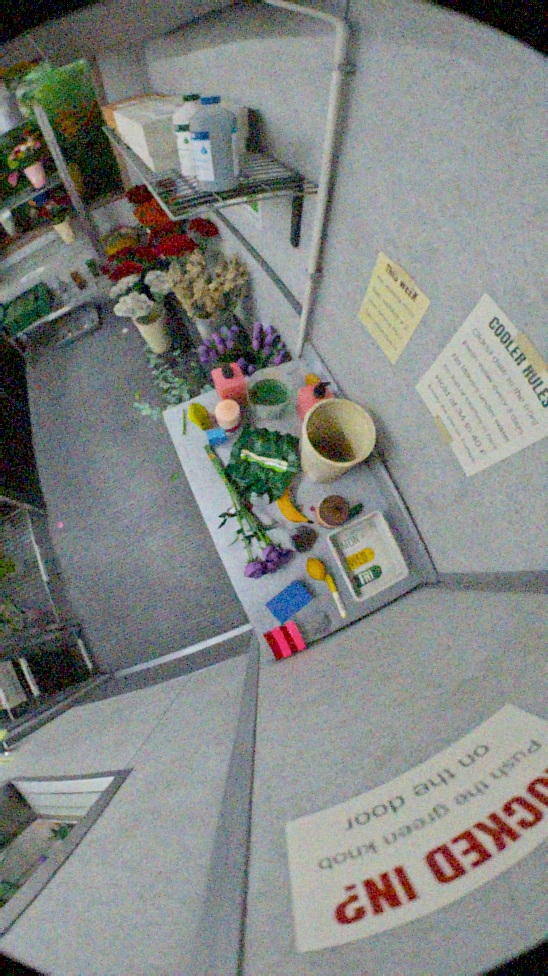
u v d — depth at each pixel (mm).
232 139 332
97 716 879
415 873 94
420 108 160
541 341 276
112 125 667
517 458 407
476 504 553
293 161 467
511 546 485
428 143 208
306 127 349
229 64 269
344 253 556
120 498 1848
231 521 915
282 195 448
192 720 649
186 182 1142
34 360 2101
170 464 1892
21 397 2025
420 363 540
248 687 688
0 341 1929
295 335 1042
